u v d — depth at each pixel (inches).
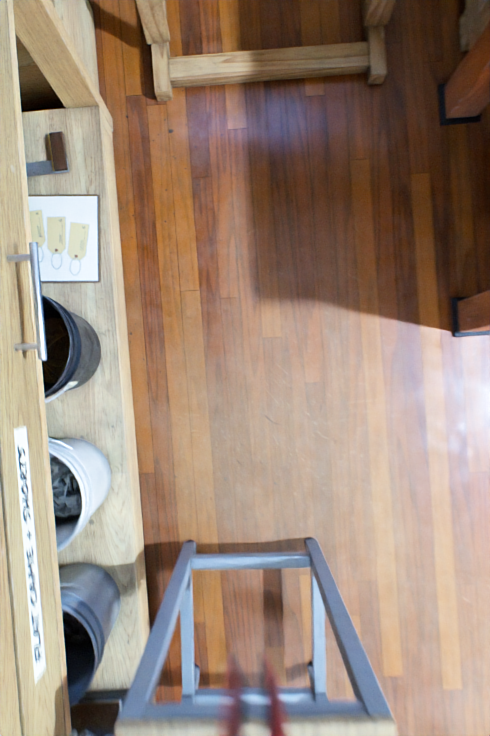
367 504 50.78
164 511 51.01
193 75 48.52
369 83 49.65
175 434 50.83
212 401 50.73
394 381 50.50
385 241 50.22
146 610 49.44
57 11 39.06
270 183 50.22
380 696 25.49
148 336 50.66
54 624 27.54
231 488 50.89
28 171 45.19
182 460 50.88
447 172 50.02
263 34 49.93
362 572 50.93
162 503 50.99
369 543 50.86
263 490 50.86
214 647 51.24
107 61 50.14
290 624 51.11
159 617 34.49
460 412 50.50
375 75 48.37
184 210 50.36
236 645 51.21
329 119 50.03
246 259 50.40
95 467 41.88
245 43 49.96
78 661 42.64
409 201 50.12
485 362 50.37
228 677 51.29
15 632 23.29
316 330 50.47
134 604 46.26
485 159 49.96
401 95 49.91
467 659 51.00
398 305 50.34
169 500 50.98
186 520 51.00
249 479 50.85
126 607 46.27
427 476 50.66
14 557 23.60
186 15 49.97
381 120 49.98
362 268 50.30
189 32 50.00
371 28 48.11
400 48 49.82
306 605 51.06
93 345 43.14
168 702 51.41
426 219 50.14
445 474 50.64
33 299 25.09
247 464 50.82
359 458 50.69
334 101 49.99
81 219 45.42
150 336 50.65
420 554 50.83
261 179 50.22
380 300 50.35
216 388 50.70
